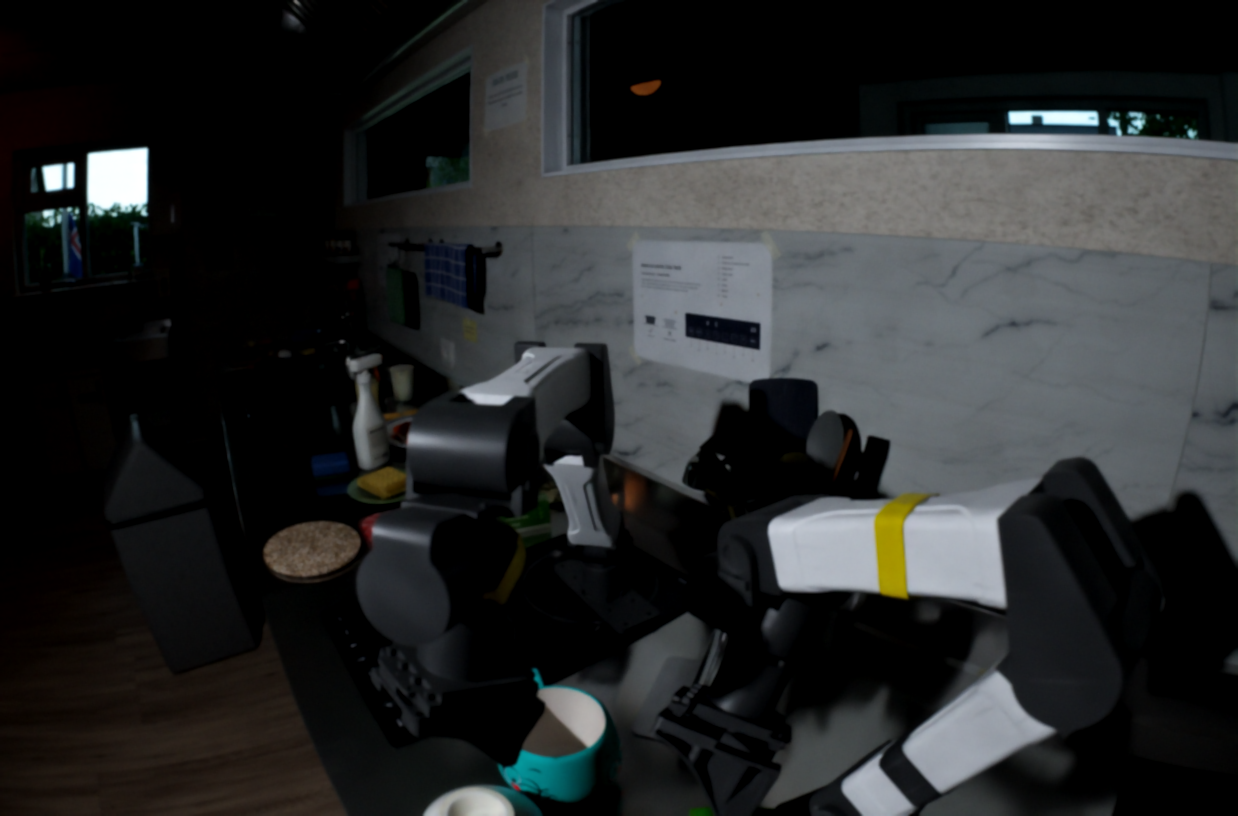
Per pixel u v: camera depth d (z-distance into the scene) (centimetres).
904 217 65.1
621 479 107.7
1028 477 54.1
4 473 203.9
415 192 193.8
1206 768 23.6
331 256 236.1
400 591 25.7
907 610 64.2
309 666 58.4
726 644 58.9
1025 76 237.0
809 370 77.0
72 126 234.5
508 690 31.9
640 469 105.3
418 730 27.0
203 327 297.8
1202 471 37.6
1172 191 39.9
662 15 257.6
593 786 40.3
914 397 65.3
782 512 40.1
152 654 128.1
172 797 75.6
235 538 216.8
